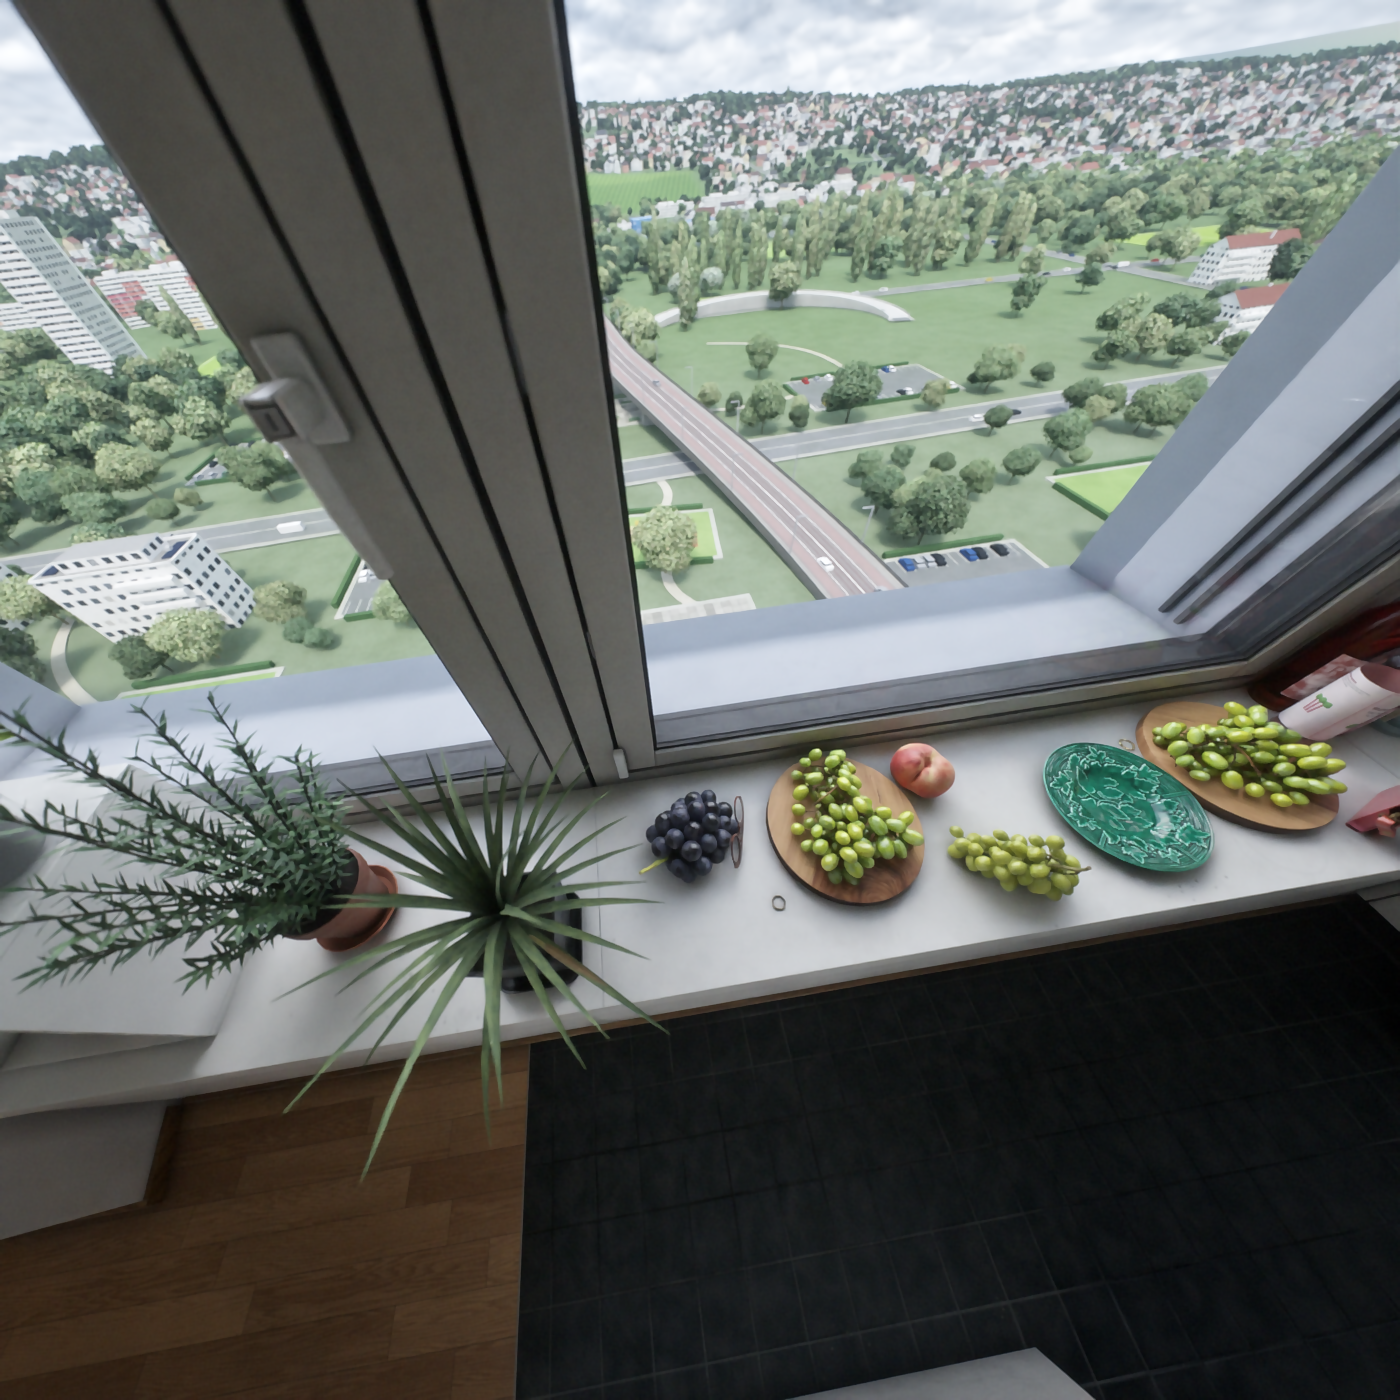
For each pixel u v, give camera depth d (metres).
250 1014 0.627
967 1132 0.980
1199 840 0.671
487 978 0.371
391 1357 0.842
